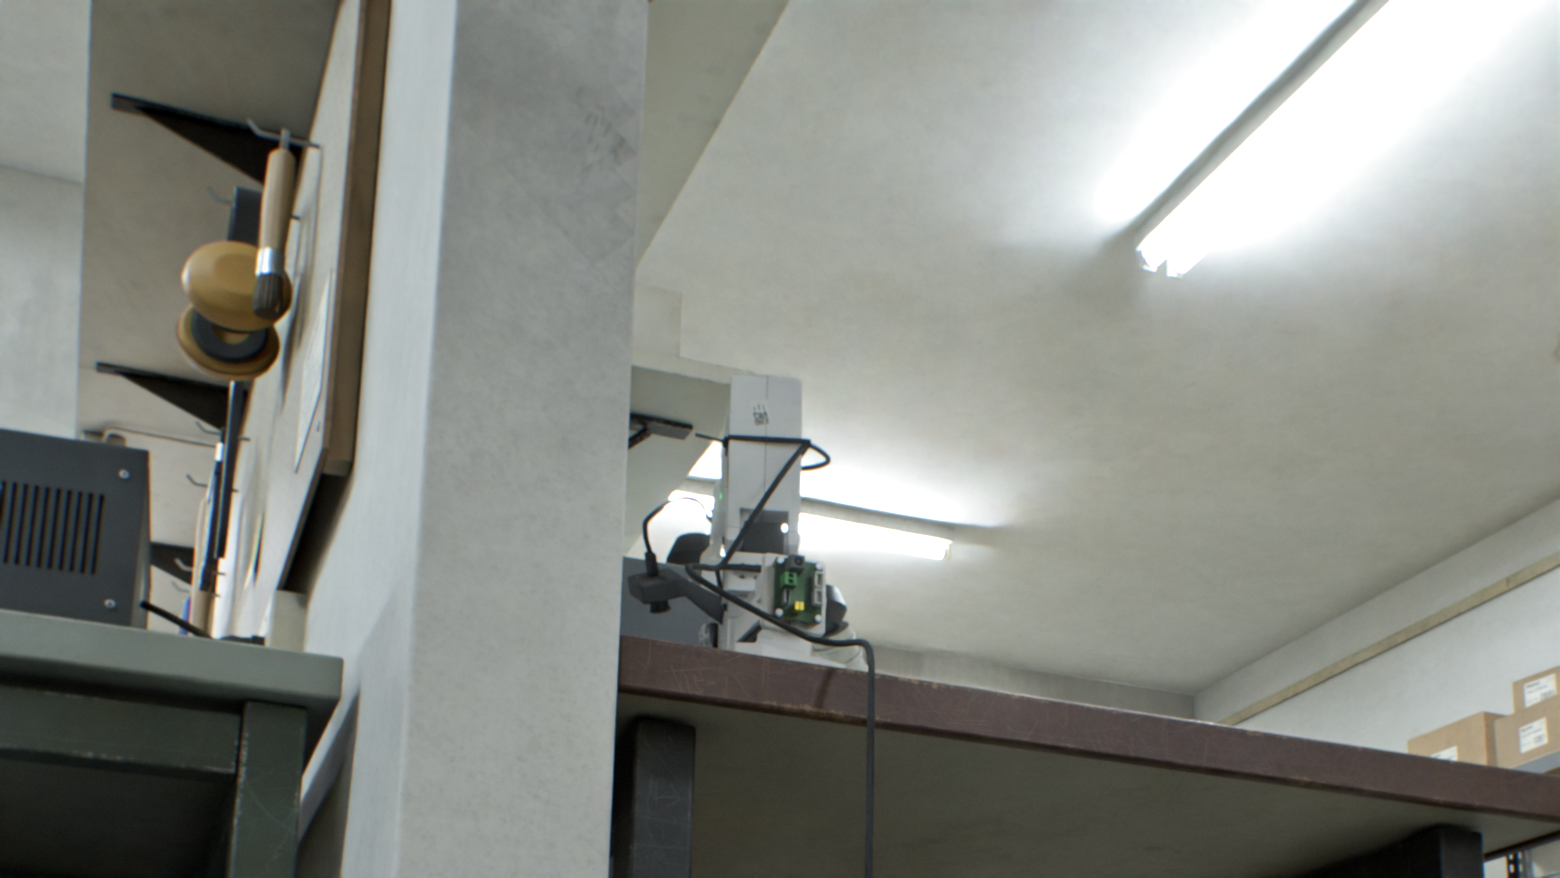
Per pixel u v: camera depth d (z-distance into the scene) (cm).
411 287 120.9
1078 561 597.3
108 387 259.7
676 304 175.1
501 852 105.6
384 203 140.7
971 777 131.2
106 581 123.6
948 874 159.7
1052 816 141.0
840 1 345.6
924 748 124.8
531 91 116.1
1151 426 507.0
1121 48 357.1
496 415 110.8
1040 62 361.4
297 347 171.9
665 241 423.4
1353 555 589.4
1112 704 706.1
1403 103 371.9
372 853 111.2
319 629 153.8
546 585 109.8
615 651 110.7
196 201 215.9
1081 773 129.9
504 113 115.0
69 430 393.2
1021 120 378.9
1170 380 482.1
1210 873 158.0
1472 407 493.8
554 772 107.7
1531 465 526.4
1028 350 468.4
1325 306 446.1
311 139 182.3
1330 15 347.3
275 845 121.7
